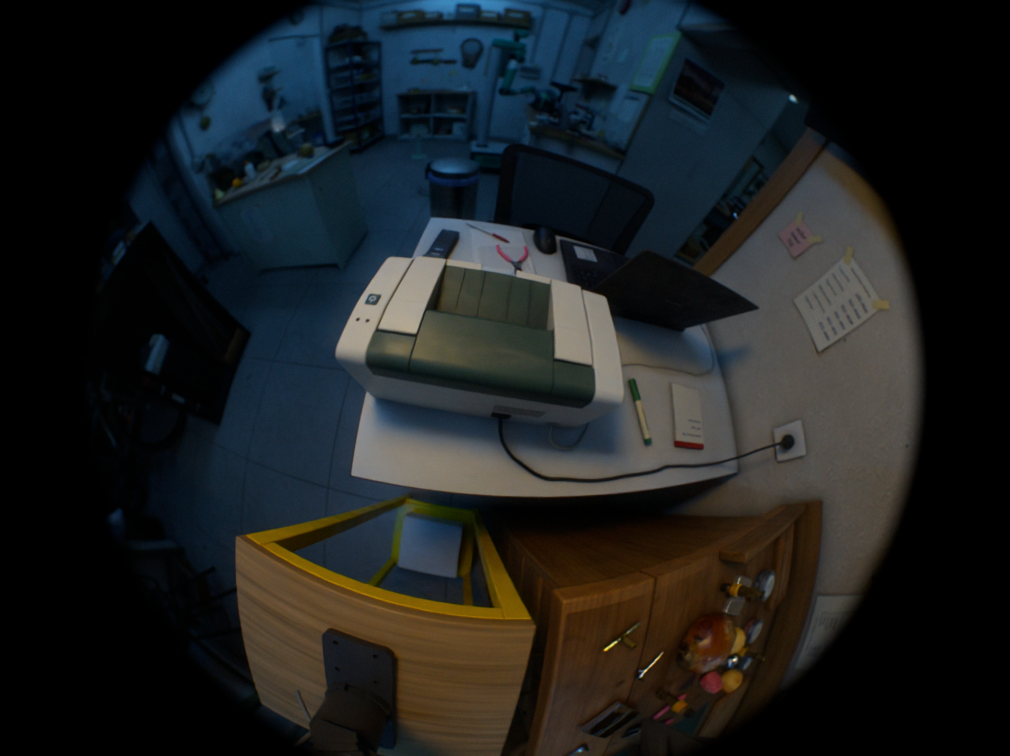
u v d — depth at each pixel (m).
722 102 0.400
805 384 0.276
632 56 0.540
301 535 0.212
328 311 1.219
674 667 0.125
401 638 0.123
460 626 0.139
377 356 0.243
